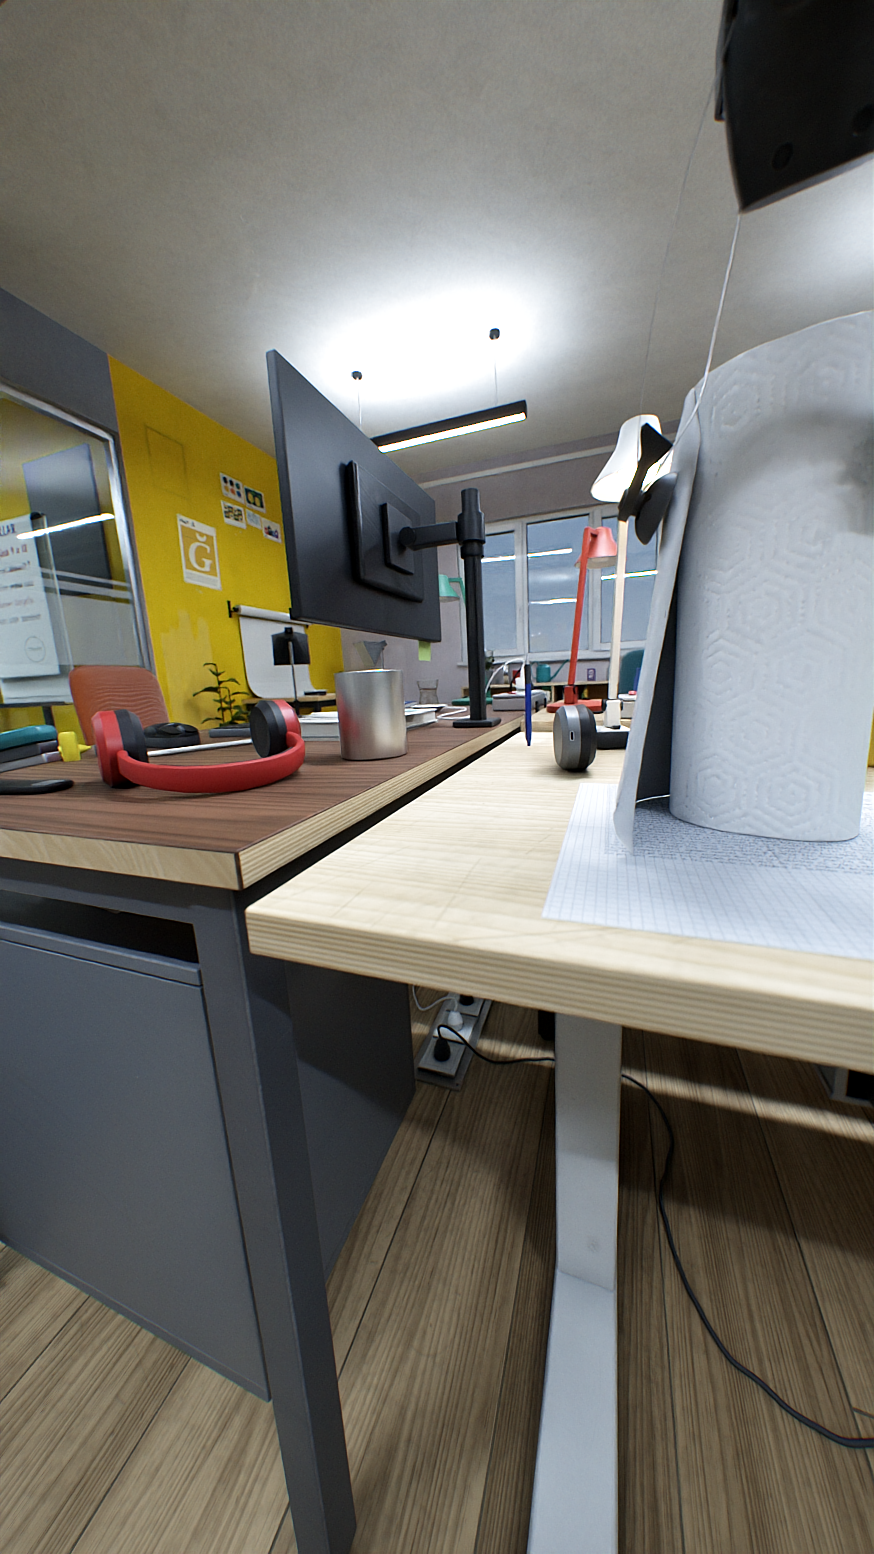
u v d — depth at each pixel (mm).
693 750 305
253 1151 322
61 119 1446
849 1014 143
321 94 1421
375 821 464
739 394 253
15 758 422
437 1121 859
